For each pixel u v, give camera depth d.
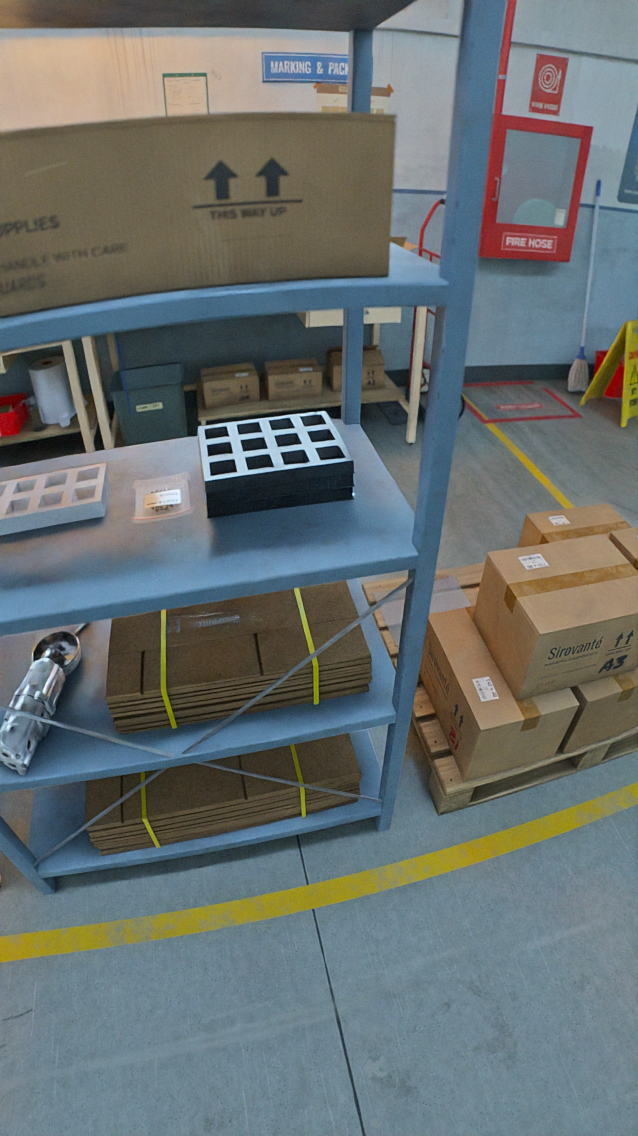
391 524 0.899
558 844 1.365
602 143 2.863
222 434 1.020
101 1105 0.927
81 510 0.898
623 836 1.368
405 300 0.599
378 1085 0.971
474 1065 0.993
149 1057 0.996
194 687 1.002
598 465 2.897
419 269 0.650
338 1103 0.947
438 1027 1.052
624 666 1.332
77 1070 0.968
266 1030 1.049
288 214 0.538
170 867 1.324
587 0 2.401
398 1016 1.072
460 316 0.623
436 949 1.180
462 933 1.206
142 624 1.107
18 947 1.141
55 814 1.291
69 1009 1.053
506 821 1.423
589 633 1.199
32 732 0.949
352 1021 1.065
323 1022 1.064
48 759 0.989
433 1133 0.907
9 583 0.786
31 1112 0.912
